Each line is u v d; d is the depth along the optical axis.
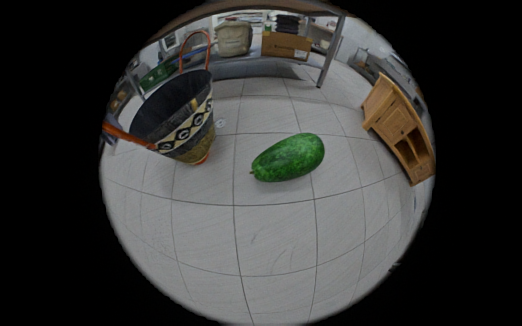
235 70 0.883
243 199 0.426
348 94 0.881
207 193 0.422
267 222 0.395
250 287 0.253
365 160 0.540
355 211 0.413
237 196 0.429
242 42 0.474
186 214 0.371
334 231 0.378
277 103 0.659
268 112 0.619
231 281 0.260
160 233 0.296
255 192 0.441
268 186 0.454
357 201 0.435
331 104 0.725
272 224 0.393
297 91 0.744
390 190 0.459
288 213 0.413
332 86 0.890
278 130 0.568
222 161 0.484
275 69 0.918
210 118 0.350
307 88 0.785
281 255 0.337
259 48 0.746
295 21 0.313
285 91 0.728
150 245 0.237
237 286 0.249
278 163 0.358
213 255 0.312
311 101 0.705
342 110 0.714
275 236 0.372
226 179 0.454
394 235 0.297
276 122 0.590
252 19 3.728
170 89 0.313
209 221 0.375
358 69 2.064
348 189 0.461
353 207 0.422
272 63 1.010
